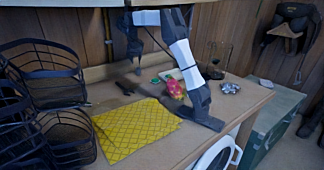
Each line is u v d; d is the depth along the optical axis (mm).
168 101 877
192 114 773
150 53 1170
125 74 1089
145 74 1107
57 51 829
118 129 686
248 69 2499
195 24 1369
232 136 1205
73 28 831
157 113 779
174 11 706
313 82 2204
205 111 726
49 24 771
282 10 1736
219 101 907
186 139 677
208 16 1433
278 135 1730
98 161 581
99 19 887
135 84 996
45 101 428
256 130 1277
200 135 700
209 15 1436
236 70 2252
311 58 2149
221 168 1230
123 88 934
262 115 1425
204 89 718
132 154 607
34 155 557
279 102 1596
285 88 1812
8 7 681
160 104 833
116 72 1048
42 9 739
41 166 528
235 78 1136
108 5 659
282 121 1457
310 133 2027
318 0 1983
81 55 902
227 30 1709
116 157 589
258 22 2056
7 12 684
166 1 841
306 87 2264
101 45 946
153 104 828
